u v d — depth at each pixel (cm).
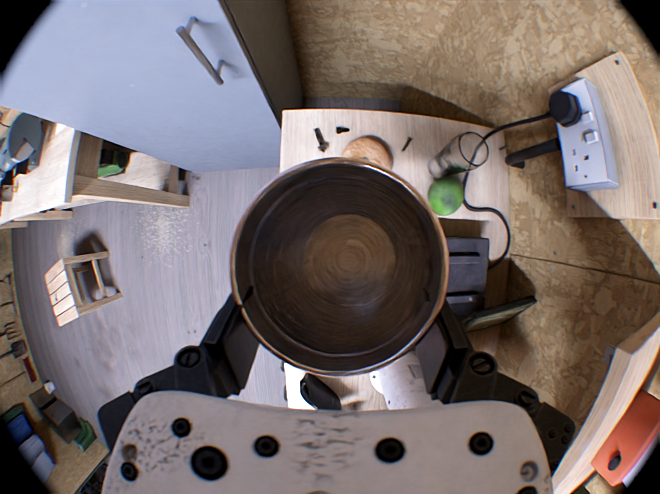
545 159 35.2
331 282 19.0
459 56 58.5
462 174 47.3
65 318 88.7
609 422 7.2
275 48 52.9
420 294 11.2
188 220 132.4
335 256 19.0
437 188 41.0
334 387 50.0
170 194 110.9
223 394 8.1
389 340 10.8
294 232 15.8
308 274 19.2
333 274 19.0
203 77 38.3
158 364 138.8
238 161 107.5
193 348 7.9
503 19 32.9
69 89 22.4
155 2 15.0
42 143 39.3
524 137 40.2
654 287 12.1
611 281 21.0
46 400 118.7
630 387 7.0
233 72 38.7
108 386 139.8
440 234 9.2
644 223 14.3
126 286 134.1
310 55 88.4
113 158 94.0
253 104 54.0
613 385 7.6
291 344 11.0
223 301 136.5
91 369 138.3
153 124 54.2
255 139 80.1
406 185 9.3
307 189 11.9
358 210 17.4
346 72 102.9
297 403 50.1
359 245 18.8
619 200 17.8
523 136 40.5
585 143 20.3
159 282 134.6
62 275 86.8
